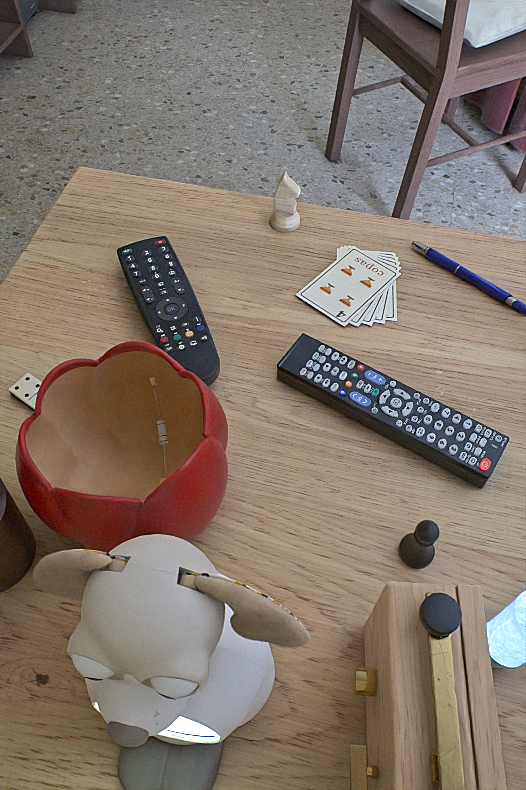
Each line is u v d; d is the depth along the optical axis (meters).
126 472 0.509
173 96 2.161
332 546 0.482
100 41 2.365
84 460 0.508
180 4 2.532
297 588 0.464
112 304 0.621
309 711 0.418
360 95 2.171
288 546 0.482
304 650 0.440
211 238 0.675
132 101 2.143
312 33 2.408
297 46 2.353
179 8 2.513
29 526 0.490
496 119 1.979
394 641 0.350
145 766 0.389
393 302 0.623
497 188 1.893
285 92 2.179
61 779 0.396
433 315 0.615
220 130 2.052
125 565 0.273
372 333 0.602
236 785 0.395
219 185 1.894
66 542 0.483
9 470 0.517
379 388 0.540
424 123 1.520
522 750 0.406
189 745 0.395
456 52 1.378
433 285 0.637
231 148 1.998
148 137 2.028
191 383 0.457
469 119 2.094
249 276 0.643
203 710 0.317
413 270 0.649
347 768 0.400
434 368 0.579
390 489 0.510
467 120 2.091
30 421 0.422
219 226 0.685
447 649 0.336
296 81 2.218
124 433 0.524
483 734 0.324
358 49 1.698
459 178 1.919
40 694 0.423
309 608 0.456
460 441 0.512
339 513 0.498
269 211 0.700
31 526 0.490
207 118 2.089
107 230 0.681
